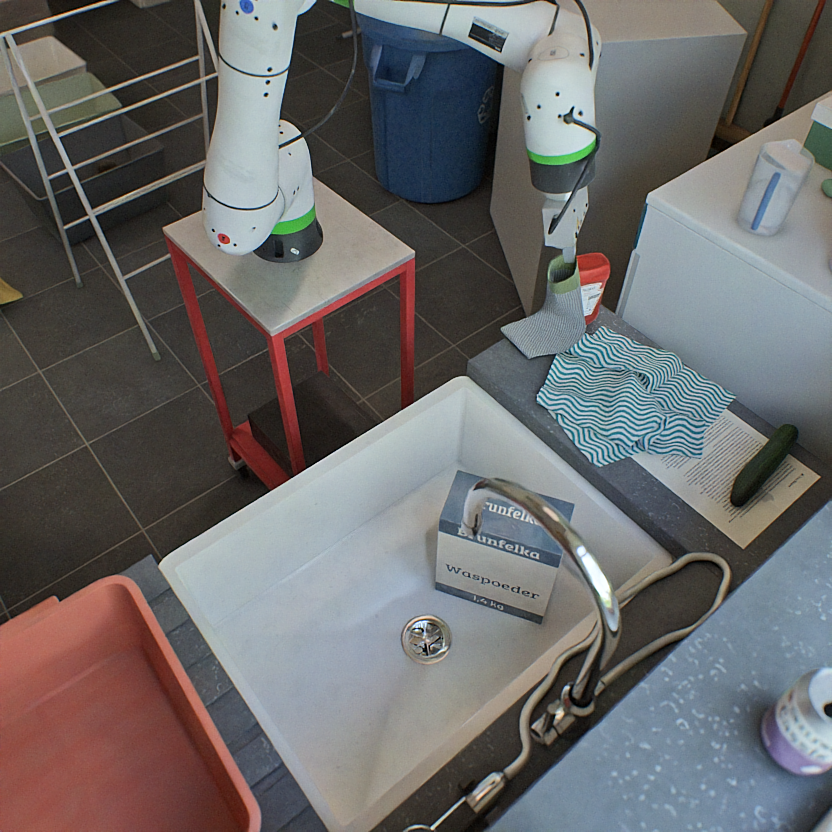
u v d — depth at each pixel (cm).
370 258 157.5
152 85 394.2
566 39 108.7
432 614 137.2
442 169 313.4
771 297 122.8
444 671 130.5
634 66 209.7
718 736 73.6
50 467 236.7
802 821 68.8
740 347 132.7
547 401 132.1
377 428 135.5
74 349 270.0
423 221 319.1
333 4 459.3
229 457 227.8
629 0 220.7
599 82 211.8
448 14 114.0
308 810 92.4
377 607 138.0
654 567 117.8
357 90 391.1
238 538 124.0
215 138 120.1
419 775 98.3
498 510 122.3
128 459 238.8
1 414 250.6
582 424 129.0
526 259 273.5
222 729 98.0
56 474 235.0
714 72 214.5
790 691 68.1
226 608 134.5
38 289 290.8
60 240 306.3
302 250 155.9
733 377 137.2
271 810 91.9
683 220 129.4
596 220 248.3
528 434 134.7
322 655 132.2
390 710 126.2
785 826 68.5
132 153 335.5
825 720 63.5
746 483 118.7
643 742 73.2
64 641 95.9
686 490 122.0
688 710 75.2
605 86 213.0
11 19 445.0
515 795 93.0
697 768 71.7
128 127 326.5
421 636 136.9
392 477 145.1
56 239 310.8
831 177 135.8
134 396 255.8
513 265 292.6
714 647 79.3
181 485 232.4
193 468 236.6
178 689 90.4
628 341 143.7
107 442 243.1
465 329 277.0
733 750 72.7
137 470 236.0
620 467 125.0
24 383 259.5
